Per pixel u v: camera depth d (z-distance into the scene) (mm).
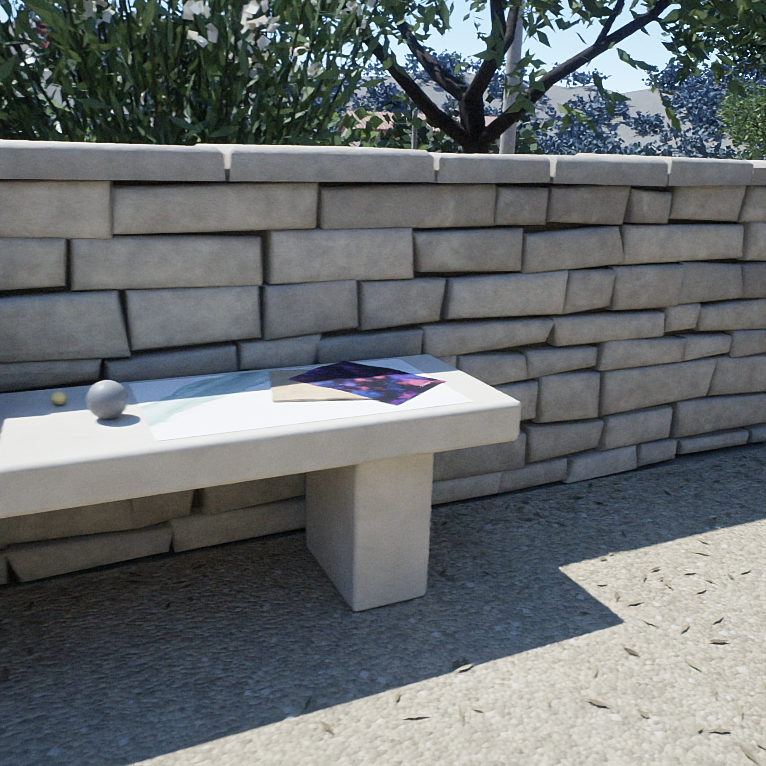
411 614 1663
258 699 1395
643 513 2164
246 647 1537
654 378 2375
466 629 1616
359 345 1919
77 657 1493
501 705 1398
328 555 1763
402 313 1945
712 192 2264
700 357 2454
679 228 2260
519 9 7568
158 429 1384
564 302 2164
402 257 1900
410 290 1938
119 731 1309
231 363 1793
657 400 2409
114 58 3077
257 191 1706
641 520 2122
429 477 1632
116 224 1602
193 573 1786
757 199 2343
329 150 1745
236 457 1368
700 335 2447
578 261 2130
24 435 1340
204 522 1882
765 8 4237
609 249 2162
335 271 1837
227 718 1346
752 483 2386
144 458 1298
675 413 2479
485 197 1957
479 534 2018
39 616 1617
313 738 1307
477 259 1993
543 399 2212
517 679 1468
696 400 2500
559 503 2210
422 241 1915
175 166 1605
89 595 1697
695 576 1847
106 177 1556
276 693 1411
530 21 4034
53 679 1430
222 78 3213
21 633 1560
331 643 1558
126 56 3287
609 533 2044
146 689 1411
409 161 1823
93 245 1601
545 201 2029
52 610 1639
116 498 1298
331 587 1755
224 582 1763
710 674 1498
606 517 2134
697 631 1633
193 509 1905
